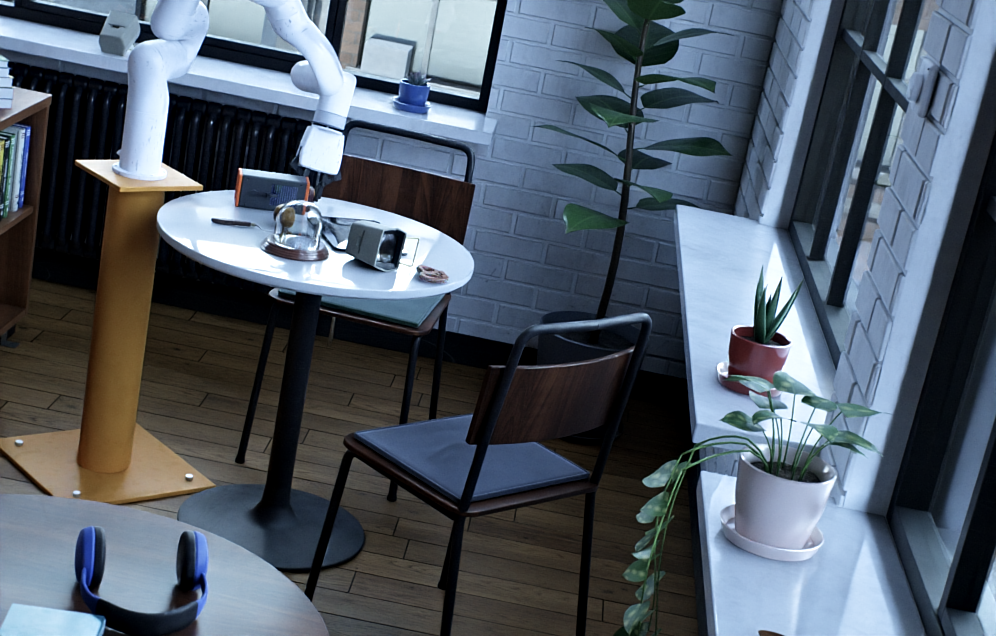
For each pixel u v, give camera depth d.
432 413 4.763
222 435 4.574
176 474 4.259
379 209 4.198
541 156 5.255
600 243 5.323
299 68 4.003
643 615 2.509
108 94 5.172
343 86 4.036
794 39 4.608
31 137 4.813
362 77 5.303
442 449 3.535
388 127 4.581
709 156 5.216
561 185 5.276
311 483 4.388
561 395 3.320
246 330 5.392
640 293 5.362
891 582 2.500
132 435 4.215
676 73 5.153
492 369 3.189
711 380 3.229
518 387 3.240
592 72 4.757
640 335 3.411
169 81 5.047
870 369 2.706
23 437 4.297
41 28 5.250
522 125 5.231
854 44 4.126
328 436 4.703
